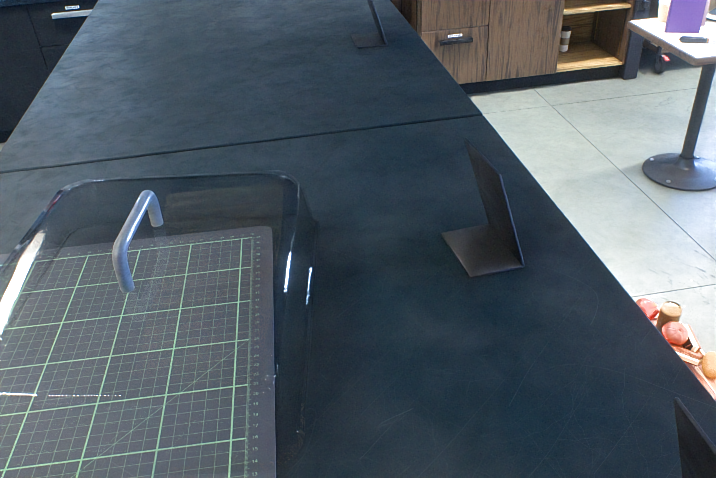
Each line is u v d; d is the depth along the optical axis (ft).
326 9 4.418
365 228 2.176
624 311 1.769
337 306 1.853
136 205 1.674
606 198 11.002
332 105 3.050
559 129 13.266
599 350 1.654
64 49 13.180
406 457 1.421
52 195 2.483
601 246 9.887
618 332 1.703
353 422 1.508
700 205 10.666
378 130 2.798
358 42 3.770
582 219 10.520
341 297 1.885
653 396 1.522
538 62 14.646
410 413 1.521
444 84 3.188
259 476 1.390
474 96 14.912
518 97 14.725
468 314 1.794
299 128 2.859
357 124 2.860
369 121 2.879
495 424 1.481
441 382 1.594
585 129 13.200
